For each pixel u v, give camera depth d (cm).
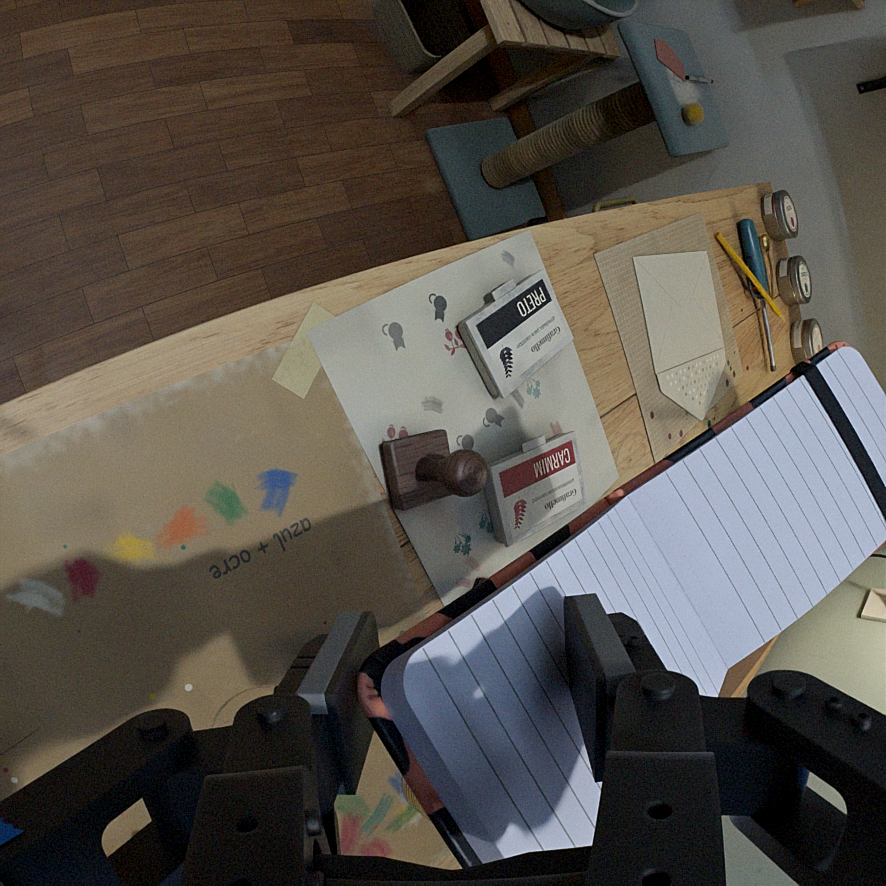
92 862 5.2
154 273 91.3
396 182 120.8
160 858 6.6
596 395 46.1
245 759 6.6
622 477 48.6
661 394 52.1
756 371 66.6
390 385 34.3
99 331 86.1
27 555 22.4
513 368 38.4
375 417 33.7
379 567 34.1
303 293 30.9
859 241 90.4
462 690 10.0
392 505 34.1
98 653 24.3
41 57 73.5
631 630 10.3
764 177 100.2
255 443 29.4
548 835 9.4
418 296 35.4
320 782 7.7
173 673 26.6
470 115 133.3
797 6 75.0
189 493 27.3
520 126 139.9
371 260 117.7
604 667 8.4
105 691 24.4
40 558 22.8
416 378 35.4
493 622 11.2
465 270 37.6
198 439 27.6
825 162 88.6
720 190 61.7
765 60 87.1
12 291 76.6
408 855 35.6
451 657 10.2
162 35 87.0
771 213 68.4
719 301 60.0
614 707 7.9
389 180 119.7
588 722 9.0
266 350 29.6
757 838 6.2
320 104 108.7
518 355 38.6
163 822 6.9
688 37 91.3
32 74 73.2
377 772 34.1
